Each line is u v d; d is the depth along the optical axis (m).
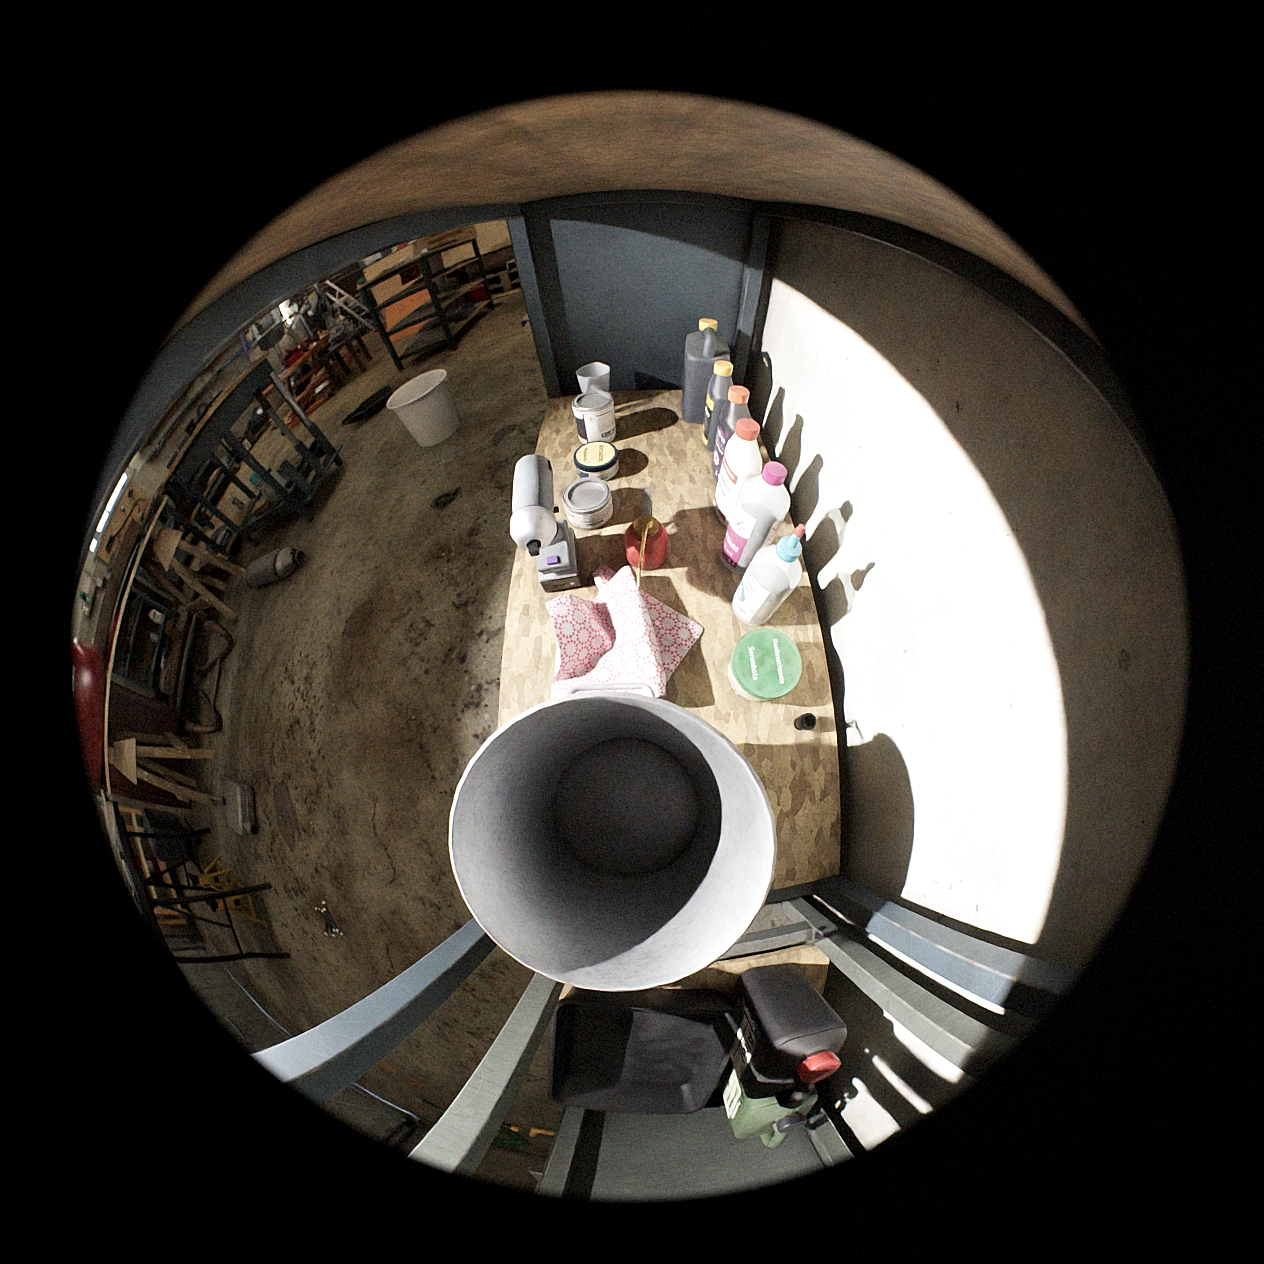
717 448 0.657
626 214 0.334
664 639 0.600
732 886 0.279
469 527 0.965
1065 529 0.112
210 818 0.613
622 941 0.281
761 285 0.546
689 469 0.745
